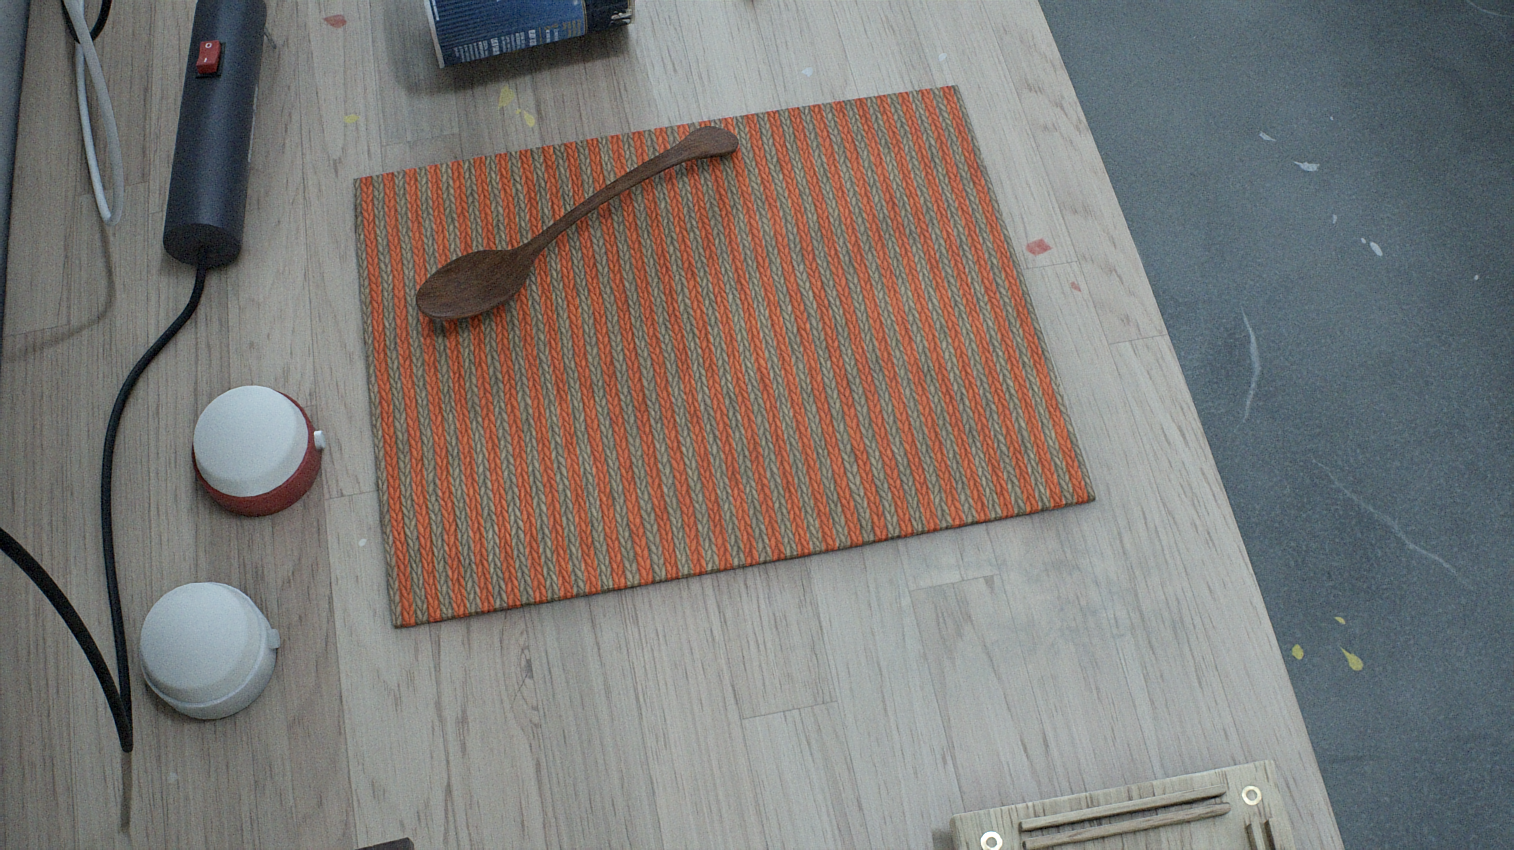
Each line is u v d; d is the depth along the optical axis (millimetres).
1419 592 1571
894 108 835
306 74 849
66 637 692
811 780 670
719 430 742
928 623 704
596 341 764
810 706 685
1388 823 1455
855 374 758
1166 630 704
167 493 727
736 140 816
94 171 807
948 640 701
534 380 753
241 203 775
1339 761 1485
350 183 814
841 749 677
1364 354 1706
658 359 760
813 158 818
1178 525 729
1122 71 1889
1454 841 1446
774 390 753
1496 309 1739
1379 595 1569
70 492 726
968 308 777
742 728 680
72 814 653
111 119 638
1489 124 1872
